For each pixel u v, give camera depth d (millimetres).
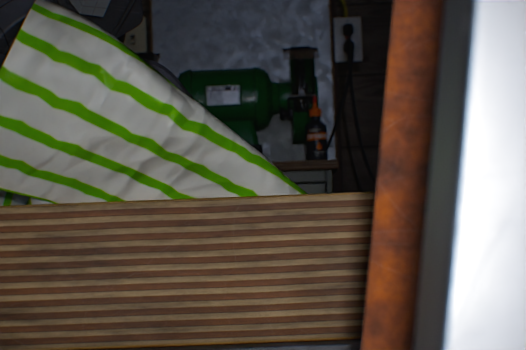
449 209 227
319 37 3056
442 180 240
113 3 881
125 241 621
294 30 3057
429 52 389
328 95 3045
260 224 621
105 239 621
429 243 250
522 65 225
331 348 589
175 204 622
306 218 621
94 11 839
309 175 2574
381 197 386
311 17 3059
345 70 3153
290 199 622
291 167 2557
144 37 3066
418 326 254
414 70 389
